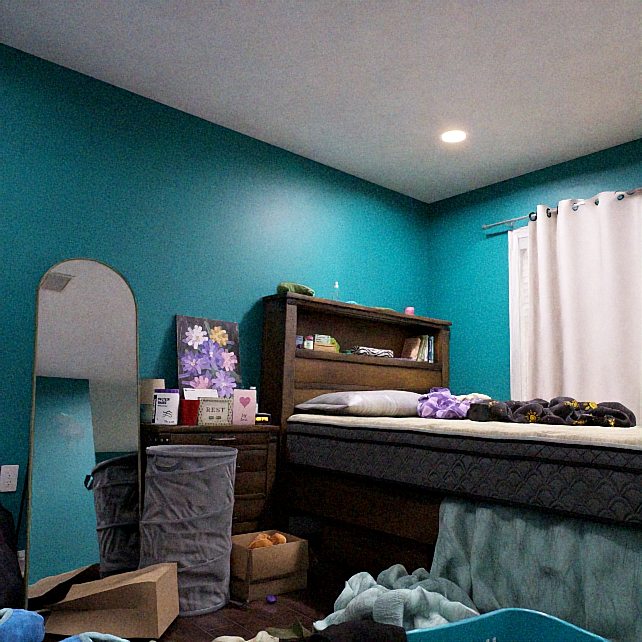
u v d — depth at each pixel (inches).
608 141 136.83
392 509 99.76
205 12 95.91
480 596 79.39
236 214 136.05
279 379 129.16
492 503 84.29
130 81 117.77
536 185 154.29
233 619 84.11
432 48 103.50
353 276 158.95
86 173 114.16
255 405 114.82
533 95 117.88
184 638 76.91
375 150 145.98
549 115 125.67
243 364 133.63
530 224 149.36
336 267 155.16
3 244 103.46
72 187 112.17
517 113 125.29
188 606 84.99
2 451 100.47
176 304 124.11
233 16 96.67
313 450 114.31
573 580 73.05
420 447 92.75
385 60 107.60
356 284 159.42
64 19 98.94
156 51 107.22
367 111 126.62
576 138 135.87
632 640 68.66
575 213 141.14
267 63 109.84
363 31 99.42
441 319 173.83
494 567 82.60
